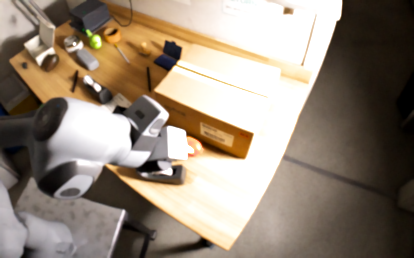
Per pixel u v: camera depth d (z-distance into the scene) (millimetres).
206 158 706
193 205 568
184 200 588
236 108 652
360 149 1086
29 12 1906
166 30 1340
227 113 644
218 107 670
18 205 627
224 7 1018
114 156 308
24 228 371
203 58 866
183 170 638
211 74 791
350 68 1710
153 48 1273
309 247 709
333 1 497
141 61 1202
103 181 1391
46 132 260
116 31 1425
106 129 301
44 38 1392
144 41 1337
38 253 414
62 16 2171
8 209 377
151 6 1358
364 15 2229
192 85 767
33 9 1931
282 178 1153
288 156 1271
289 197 1025
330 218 803
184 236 985
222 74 781
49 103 299
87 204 643
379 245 514
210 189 604
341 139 1217
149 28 1433
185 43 1261
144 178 657
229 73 777
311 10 507
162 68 1135
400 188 703
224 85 738
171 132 381
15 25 1827
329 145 1220
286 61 903
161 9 1313
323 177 1047
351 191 881
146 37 1364
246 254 802
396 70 1468
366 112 1298
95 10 1479
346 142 1180
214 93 720
